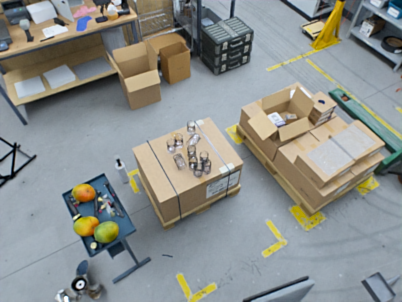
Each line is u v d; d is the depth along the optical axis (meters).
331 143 2.646
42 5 3.028
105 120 3.479
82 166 3.105
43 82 3.478
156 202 2.538
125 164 3.127
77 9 3.199
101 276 2.479
